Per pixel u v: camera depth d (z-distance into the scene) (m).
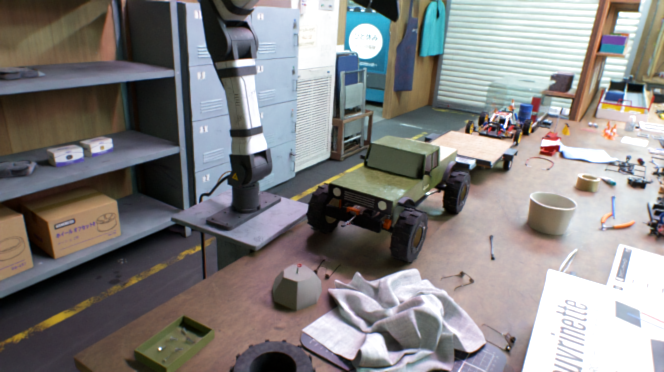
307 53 3.143
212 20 0.870
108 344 0.644
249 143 0.935
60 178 1.782
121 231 2.174
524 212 1.169
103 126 2.352
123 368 0.604
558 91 2.412
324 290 0.797
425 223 0.906
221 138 2.476
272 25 2.601
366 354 0.599
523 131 1.934
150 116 2.446
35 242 2.014
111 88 2.338
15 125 2.001
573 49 5.196
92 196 2.106
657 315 0.606
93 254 1.987
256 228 0.958
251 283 0.804
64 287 1.962
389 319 0.664
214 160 2.472
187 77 2.203
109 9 2.229
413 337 0.644
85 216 1.974
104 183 2.437
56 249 1.909
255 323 0.704
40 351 1.605
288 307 0.746
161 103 2.363
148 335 0.666
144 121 2.489
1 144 1.972
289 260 0.884
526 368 0.500
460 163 1.304
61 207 1.980
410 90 5.319
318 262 0.883
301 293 0.739
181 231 2.496
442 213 1.135
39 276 1.807
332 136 4.182
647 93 3.559
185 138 2.334
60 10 2.041
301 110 3.263
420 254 0.935
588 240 1.038
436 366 0.623
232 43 0.875
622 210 1.219
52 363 1.557
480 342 0.673
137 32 2.310
